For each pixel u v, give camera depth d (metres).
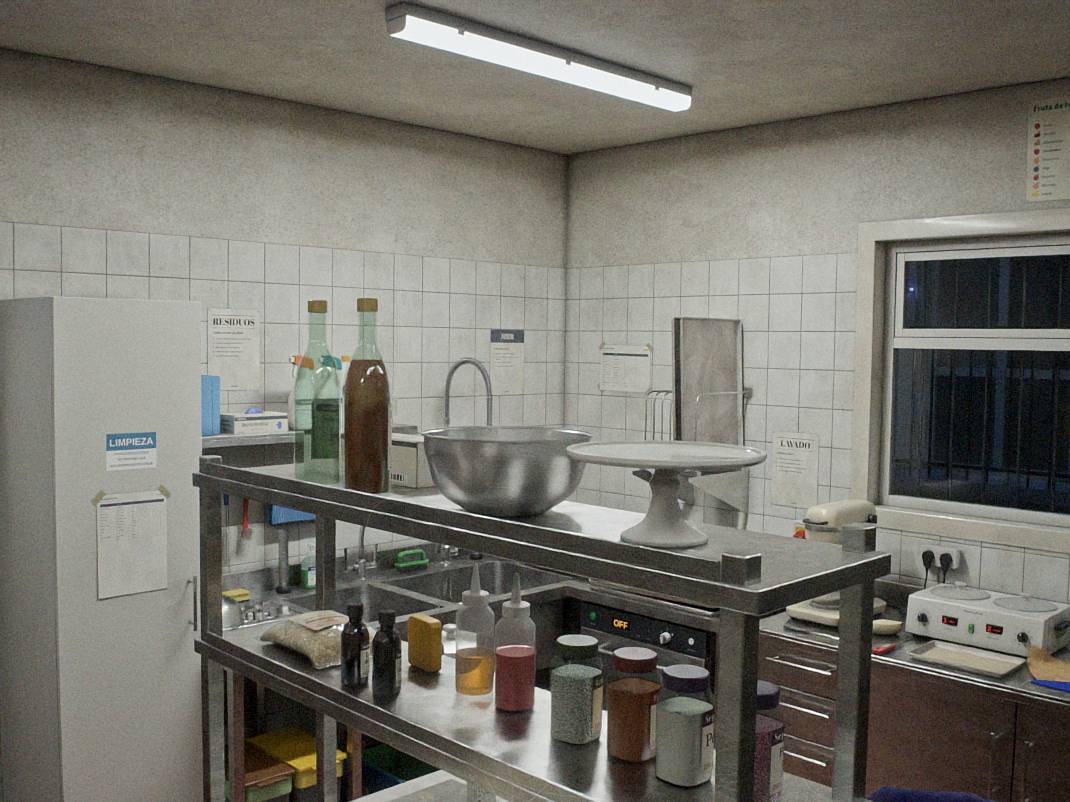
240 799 3.139
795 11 2.776
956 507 3.760
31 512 2.991
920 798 1.665
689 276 4.487
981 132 3.571
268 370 3.912
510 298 4.763
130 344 2.981
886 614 3.693
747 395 4.279
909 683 3.132
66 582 2.884
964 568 3.659
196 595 3.117
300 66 3.414
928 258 3.814
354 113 4.134
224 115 3.734
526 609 1.513
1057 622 3.190
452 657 1.771
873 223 3.865
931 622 3.354
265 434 3.619
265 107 3.847
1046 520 3.532
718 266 4.378
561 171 4.958
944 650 3.237
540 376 4.923
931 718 3.084
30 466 2.985
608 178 4.804
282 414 3.724
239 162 3.786
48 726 2.957
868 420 3.902
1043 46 3.024
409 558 4.404
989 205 3.561
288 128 3.920
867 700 1.210
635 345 4.715
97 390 2.921
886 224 3.825
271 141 3.873
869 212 3.884
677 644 3.721
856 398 3.935
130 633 3.022
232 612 3.420
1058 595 3.429
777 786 1.209
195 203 3.675
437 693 1.585
